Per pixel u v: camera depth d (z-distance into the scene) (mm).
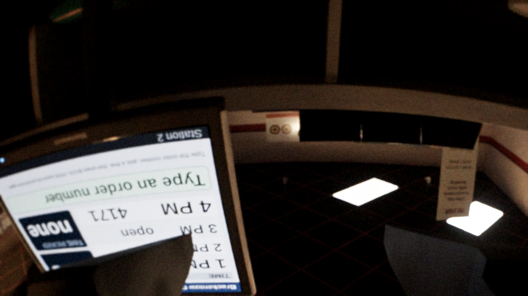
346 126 559
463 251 108
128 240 438
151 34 515
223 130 334
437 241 123
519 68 620
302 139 557
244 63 599
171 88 533
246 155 7306
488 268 98
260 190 6279
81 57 504
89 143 311
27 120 563
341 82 503
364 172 7169
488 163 7601
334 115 550
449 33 574
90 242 431
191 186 383
